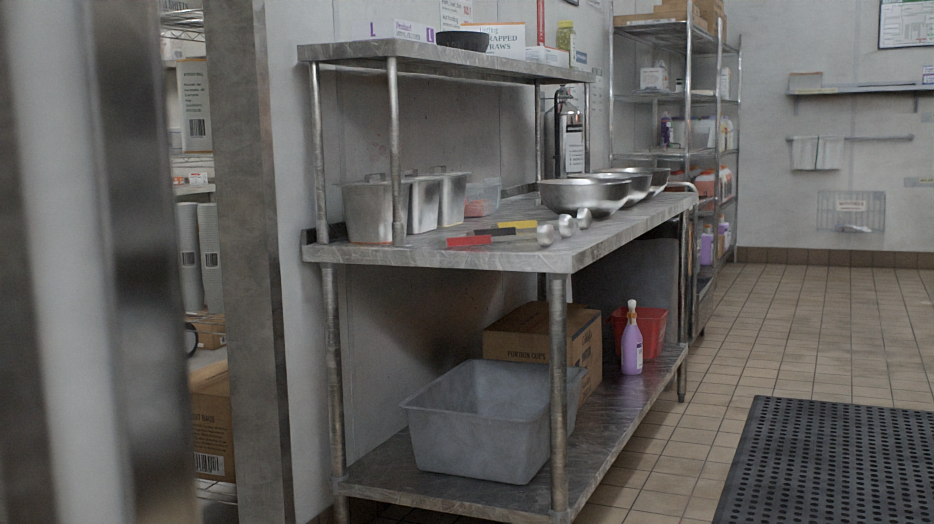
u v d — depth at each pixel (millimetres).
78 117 703
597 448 2508
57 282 690
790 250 7071
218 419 2521
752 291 6023
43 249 677
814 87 6599
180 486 811
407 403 2367
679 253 3575
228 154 2104
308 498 2332
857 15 6624
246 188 2098
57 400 695
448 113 3049
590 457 2442
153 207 765
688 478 2896
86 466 725
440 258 2067
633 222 2543
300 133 2229
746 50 6979
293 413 2251
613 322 3461
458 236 2318
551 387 2036
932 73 6306
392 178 2117
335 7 2352
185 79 2594
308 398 2312
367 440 2614
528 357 2805
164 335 784
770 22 6877
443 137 3019
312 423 2335
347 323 2480
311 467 2339
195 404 2547
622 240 2370
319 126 2182
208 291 2507
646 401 2920
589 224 2383
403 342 2804
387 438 2730
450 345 3145
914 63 6526
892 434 3217
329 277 2234
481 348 3420
